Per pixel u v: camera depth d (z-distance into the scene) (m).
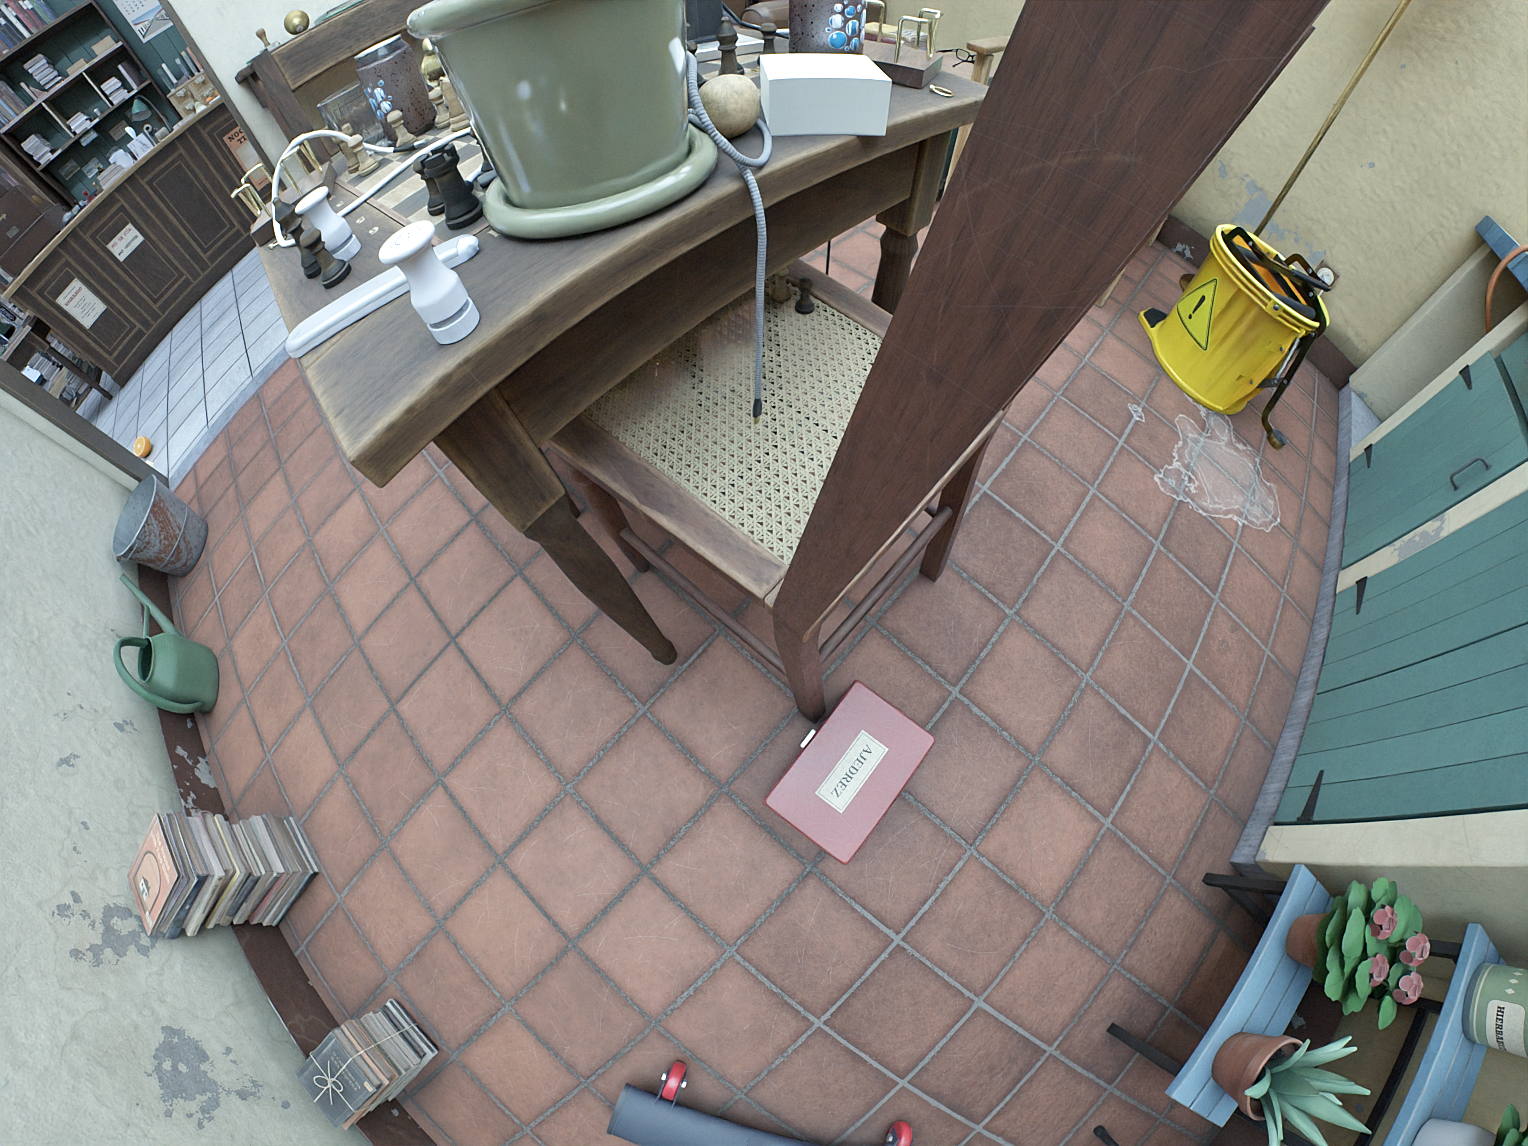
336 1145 0.384
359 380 0.209
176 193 1.150
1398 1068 0.288
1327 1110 0.235
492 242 0.247
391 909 0.733
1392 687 0.554
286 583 0.975
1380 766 0.499
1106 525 1.015
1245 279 0.821
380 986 0.671
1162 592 0.959
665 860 0.794
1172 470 1.073
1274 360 0.905
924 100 0.329
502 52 0.137
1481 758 0.302
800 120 0.277
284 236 0.303
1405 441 0.753
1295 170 0.785
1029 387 1.150
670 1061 0.664
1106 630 0.931
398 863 0.768
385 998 0.663
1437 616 0.497
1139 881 0.757
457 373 0.212
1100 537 1.004
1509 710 0.281
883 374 0.143
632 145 0.211
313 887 0.730
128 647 0.701
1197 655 0.908
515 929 0.740
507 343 0.225
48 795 0.315
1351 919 0.352
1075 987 0.694
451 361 0.209
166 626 0.806
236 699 0.865
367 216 0.288
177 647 0.764
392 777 0.827
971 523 1.013
